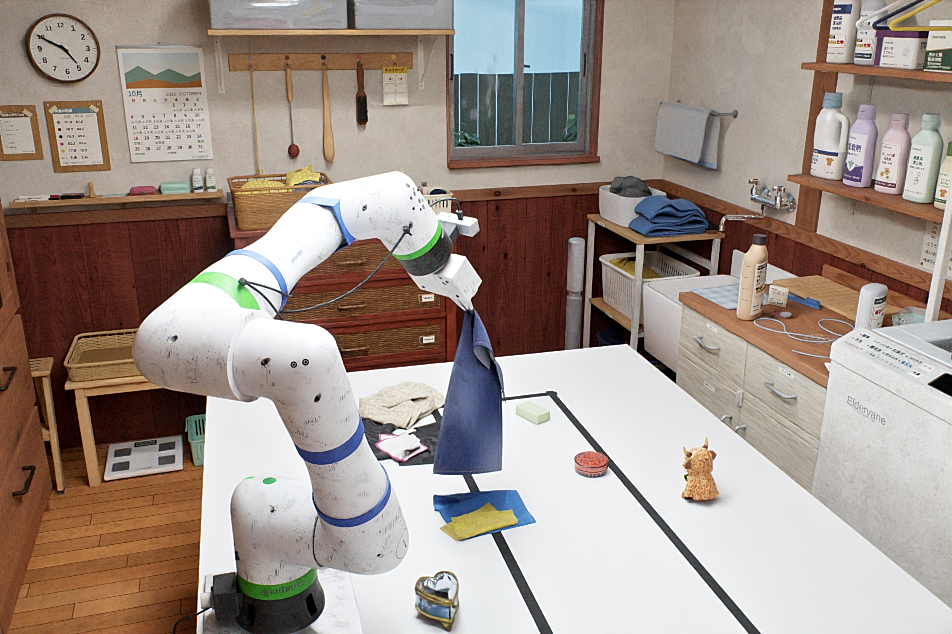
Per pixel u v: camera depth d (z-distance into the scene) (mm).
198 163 3380
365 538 1305
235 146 3401
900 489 1839
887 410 1853
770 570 1649
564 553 1698
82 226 3319
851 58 2608
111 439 3614
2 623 2325
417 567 1653
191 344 1111
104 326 3463
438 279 1577
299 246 1375
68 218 3285
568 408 2326
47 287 3351
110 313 3454
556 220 3912
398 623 1501
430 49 3508
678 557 1688
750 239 3381
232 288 1216
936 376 1763
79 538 2960
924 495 1775
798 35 3008
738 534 1763
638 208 3535
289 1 3292
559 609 1538
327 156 3476
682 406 2341
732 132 3442
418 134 3605
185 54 3234
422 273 1540
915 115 2546
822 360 2267
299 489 1415
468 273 1576
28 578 2749
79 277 3375
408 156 3622
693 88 3685
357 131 3525
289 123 3435
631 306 3665
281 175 3285
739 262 3428
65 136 3202
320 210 1442
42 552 2882
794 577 1629
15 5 3030
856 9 2559
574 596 1573
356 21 3388
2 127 3131
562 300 4053
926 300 2563
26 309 3354
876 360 1880
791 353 2313
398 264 3285
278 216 3081
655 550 1709
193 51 3239
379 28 3314
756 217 3183
